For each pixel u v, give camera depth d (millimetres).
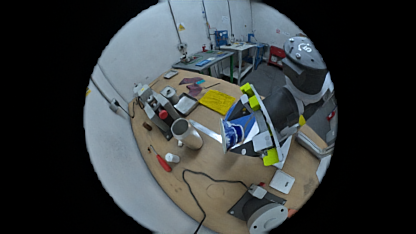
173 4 295
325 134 724
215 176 288
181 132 308
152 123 479
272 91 123
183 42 899
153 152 372
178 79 719
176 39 792
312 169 163
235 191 242
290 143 291
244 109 172
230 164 307
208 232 120
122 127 367
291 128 173
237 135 168
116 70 431
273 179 222
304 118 151
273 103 102
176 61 1030
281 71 2212
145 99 390
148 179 258
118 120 359
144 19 265
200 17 714
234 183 261
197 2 421
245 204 188
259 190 179
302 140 248
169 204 204
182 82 661
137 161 295
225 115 434
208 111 462
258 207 121
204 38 1087
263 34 1765
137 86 550
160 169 320
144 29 382
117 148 213
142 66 692
